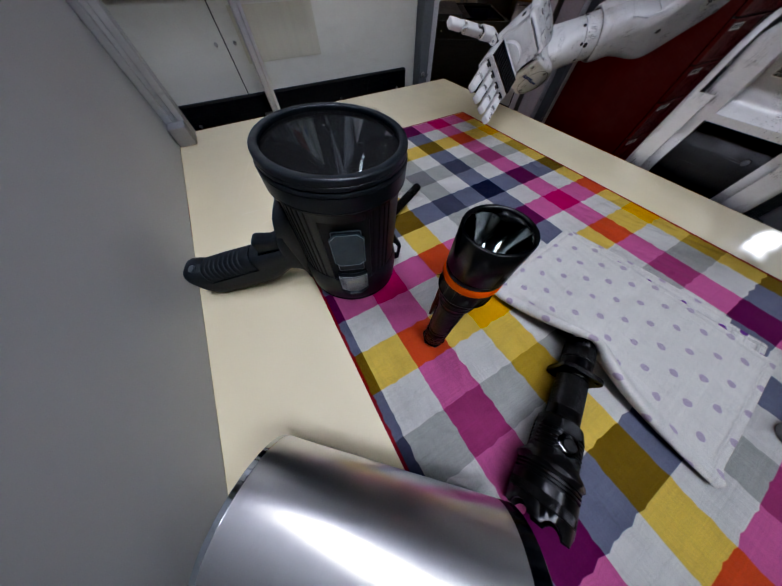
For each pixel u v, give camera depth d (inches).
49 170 6.71
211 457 7.08
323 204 5.31
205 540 4.21
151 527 4.85
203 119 25.15
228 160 17.85
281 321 10.20
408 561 4.10
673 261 11.97
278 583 3.92
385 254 8.94
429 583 3.92
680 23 16.34
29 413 4.03
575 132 50.03
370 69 29.60
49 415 4.24
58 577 3.49
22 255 5.07
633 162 17.74
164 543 4.92
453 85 27.10
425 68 31.18
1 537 3.21
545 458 6.17
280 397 8.48
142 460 5.30
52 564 3.49
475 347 9.47
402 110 23.08
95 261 6.66
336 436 7.80
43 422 4.13
